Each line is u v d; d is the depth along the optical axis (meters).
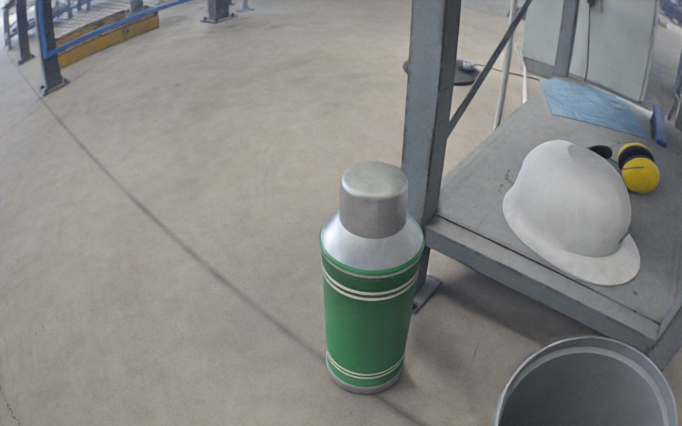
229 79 1.698
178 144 1.292
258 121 1.398
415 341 0.763
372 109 1.466
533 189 0.667
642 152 0.804
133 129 1.387
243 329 0.776
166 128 1.380
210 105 1.506
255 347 0.747
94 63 2.086
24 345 0.677
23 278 0.825
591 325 0.596
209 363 0.713
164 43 2.221
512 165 0.871
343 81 1.658
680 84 1.262
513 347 0.745
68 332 0.727
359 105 1.489
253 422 0.630
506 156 0.898
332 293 0.559
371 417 0.646
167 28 2.516
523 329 0.776
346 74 1.717
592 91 1.253
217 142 1.296
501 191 0.799
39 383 0.616
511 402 0.448
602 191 0.596
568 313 0.617
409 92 0.609
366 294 0.527
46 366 0.651
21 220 0.996
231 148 1.267
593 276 0.614
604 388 0.449
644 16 1.325
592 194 0.598
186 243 0.950
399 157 1.232
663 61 2.590
